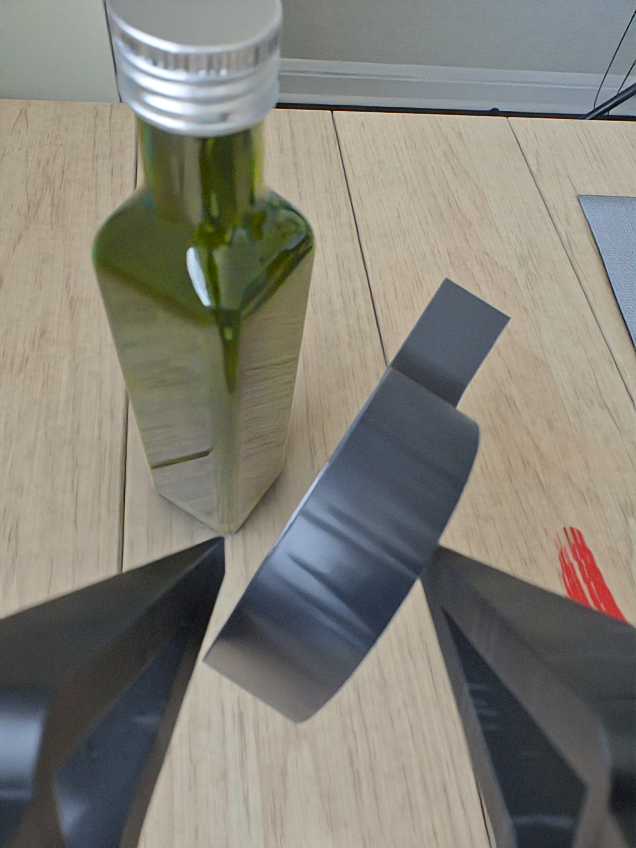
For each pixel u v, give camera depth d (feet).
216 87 0.364
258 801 0.723
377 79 5.446
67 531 0.859
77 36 1.383
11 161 1.221
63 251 1.118
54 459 0.911
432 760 0.766
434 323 0.647
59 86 1.474
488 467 0.991
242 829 0.707
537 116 5.838
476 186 1.352
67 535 0.856
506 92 5.706
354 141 1.382
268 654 0.390
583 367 1.122
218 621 0.821
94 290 1.080
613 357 1.150
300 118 1.402
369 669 0.812
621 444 1.045
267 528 0.895
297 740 0.760
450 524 0.932
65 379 0.982
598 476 1.007
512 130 1.485
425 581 0.451
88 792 0.313
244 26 0.355
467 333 0.646
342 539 0.371
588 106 5.931
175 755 0.737
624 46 5.502
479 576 0.369
